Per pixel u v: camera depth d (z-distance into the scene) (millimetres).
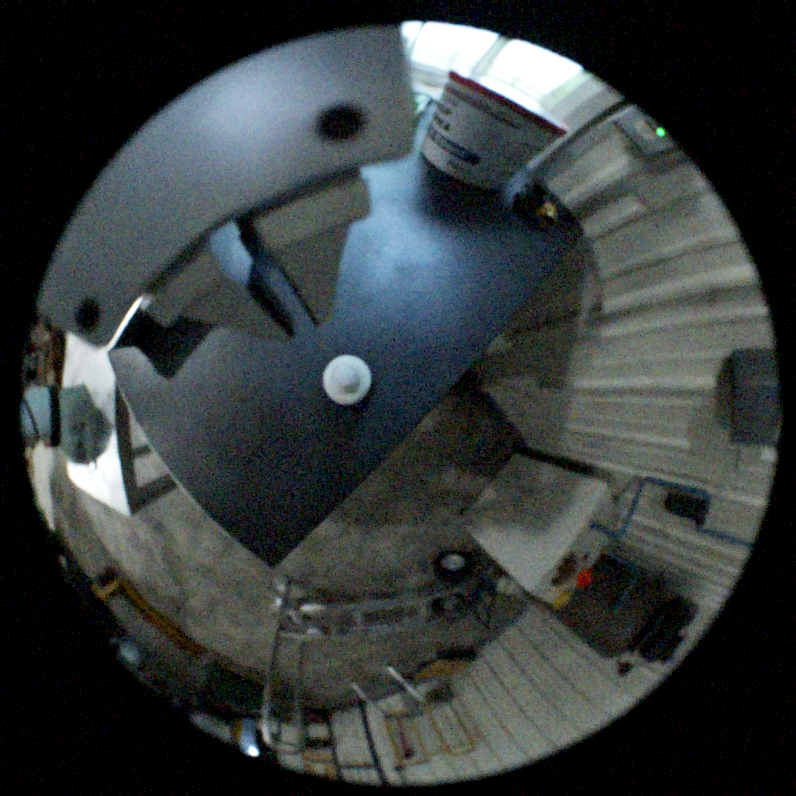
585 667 568
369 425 203
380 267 199
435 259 211
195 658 719
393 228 199
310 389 190
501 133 114
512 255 234
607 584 783
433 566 1203
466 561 1201
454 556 1279
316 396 191
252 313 55
